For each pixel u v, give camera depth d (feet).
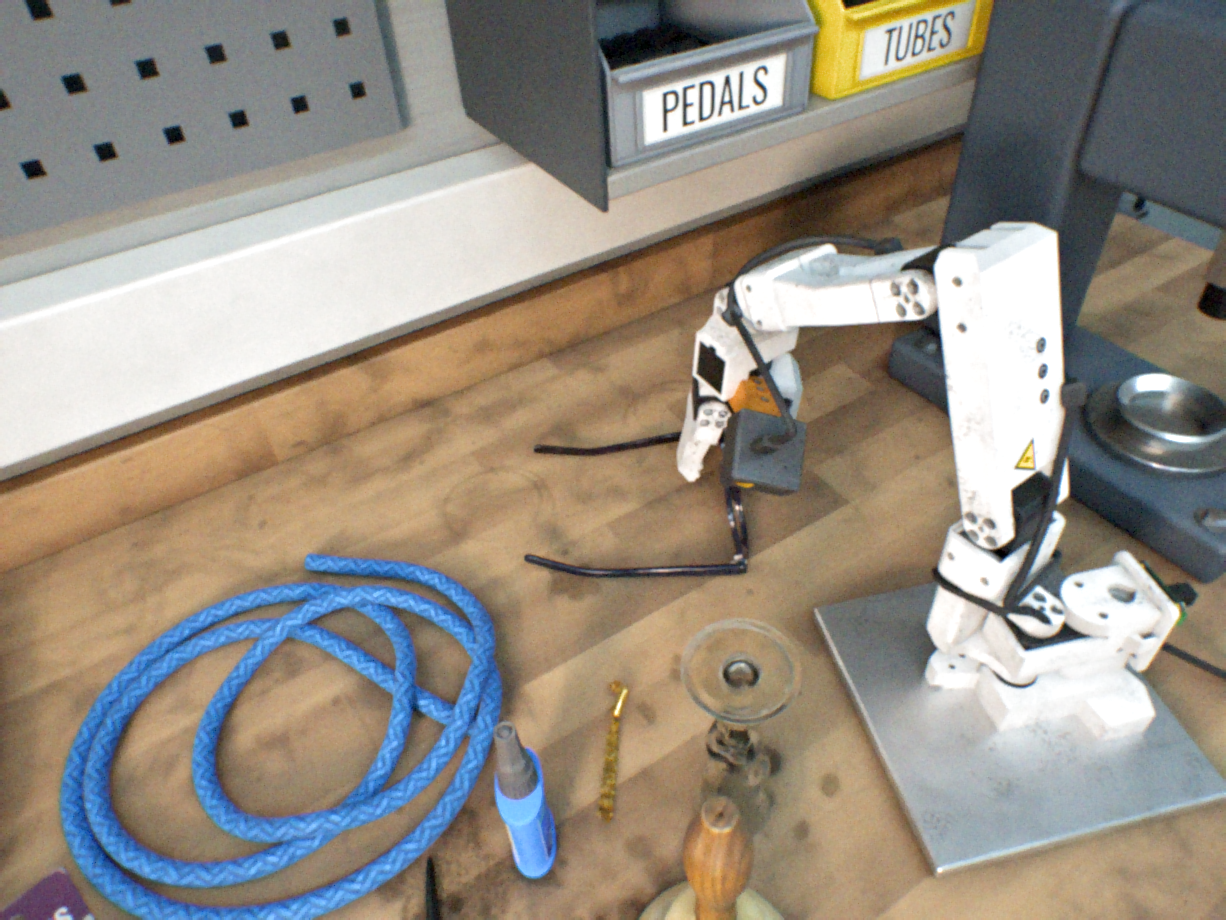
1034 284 1.207
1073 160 1.772
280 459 2.189
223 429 2.056
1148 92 1.570
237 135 1.734
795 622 1.768
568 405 2.322
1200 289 2.608
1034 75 1.759
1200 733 1.552
